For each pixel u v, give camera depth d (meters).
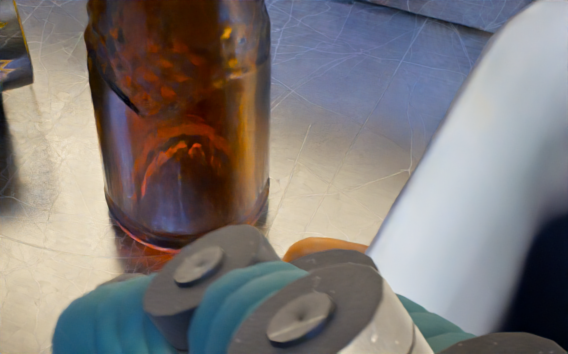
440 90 0.454
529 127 0.281
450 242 0.261
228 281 0.115
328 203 0.431
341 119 0.450
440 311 0.261
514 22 0.280
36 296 0.418
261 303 0.108
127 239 0.428
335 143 0.445
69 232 0.431
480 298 0.280
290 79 0.462
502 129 0.273
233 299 0.111
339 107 0.453
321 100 0.456
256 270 0.115
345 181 0.435
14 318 0.414
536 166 0.288
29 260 0.426
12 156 0.451
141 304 0.125
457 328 0.129
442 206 0.259
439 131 0.264
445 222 0.260
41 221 0.434
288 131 0.449
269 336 0.102
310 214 0.429
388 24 0.473
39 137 0.455
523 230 0.296
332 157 0.441
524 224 0.295
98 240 0.429
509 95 0.275
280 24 0.477
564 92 0.287
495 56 0.275
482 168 0.268
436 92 0.454
